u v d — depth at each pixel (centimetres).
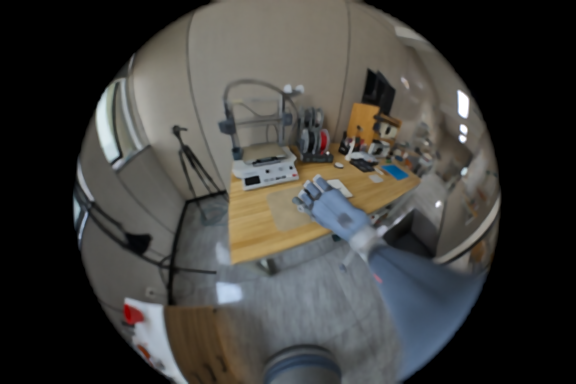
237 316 60.4
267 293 76.4
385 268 11.7
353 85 67.6
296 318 62.6
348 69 54.6
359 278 81.8
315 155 70.1
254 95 60.7
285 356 34.8
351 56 43.5
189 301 59.6
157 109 48.0
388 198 51.0
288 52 40.5
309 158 70.0
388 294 7.4
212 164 122.1
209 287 73.4
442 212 132.4
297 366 24.9
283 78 56.3
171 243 88.4
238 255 31.4
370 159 74.0
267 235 36.8
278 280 84.5
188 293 64.6
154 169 76.9
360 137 88.0
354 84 66.8
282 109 57.0
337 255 99.6
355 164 75.0
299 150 84.7
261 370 27.4
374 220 90.2
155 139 66.6
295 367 24.3
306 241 35.6
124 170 35.3
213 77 40.4
